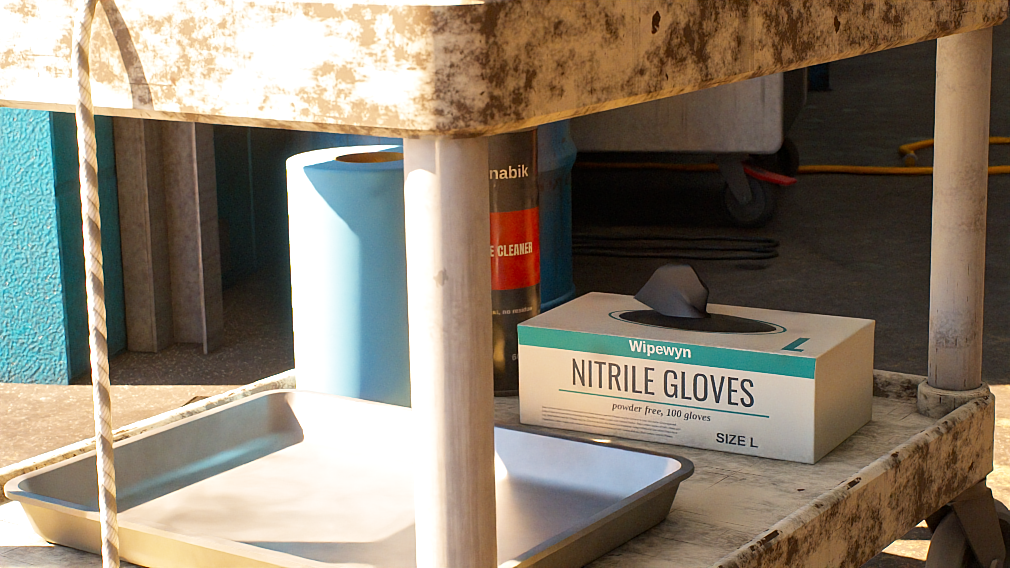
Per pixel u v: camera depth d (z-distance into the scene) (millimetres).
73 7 926
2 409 2107
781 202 3289
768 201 3018
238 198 2717
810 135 4086
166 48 896
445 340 852
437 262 845
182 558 1094
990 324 2399
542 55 855
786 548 1123
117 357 2324
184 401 2124
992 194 3325
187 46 889
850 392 1341
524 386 1392
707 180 3533
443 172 836
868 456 1307
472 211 843
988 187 3396
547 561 1060
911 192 3361
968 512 1409
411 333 864
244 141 2735
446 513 869
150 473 1265
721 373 1312
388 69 824
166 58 898
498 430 1270
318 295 1359
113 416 2071
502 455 1267
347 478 1270
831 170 3580
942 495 1326
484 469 871
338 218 1338
